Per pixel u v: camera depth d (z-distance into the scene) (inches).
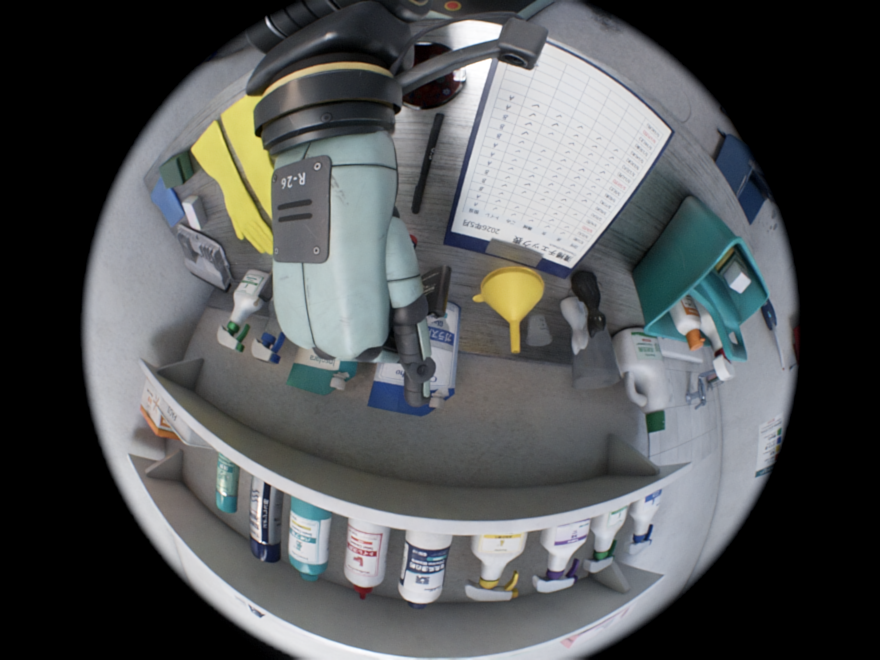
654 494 8.58
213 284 16.30
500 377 18.58
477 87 4.67
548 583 6.46
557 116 4.93
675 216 6.12
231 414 13.86
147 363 7.65
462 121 6.17
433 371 4.69
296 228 2.49
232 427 10.56
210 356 16.07
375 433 15.47
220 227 10.94
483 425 16.48
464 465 14.83
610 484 10.38
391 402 13.87
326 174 2.10
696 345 6.61
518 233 10.89
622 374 16.56
